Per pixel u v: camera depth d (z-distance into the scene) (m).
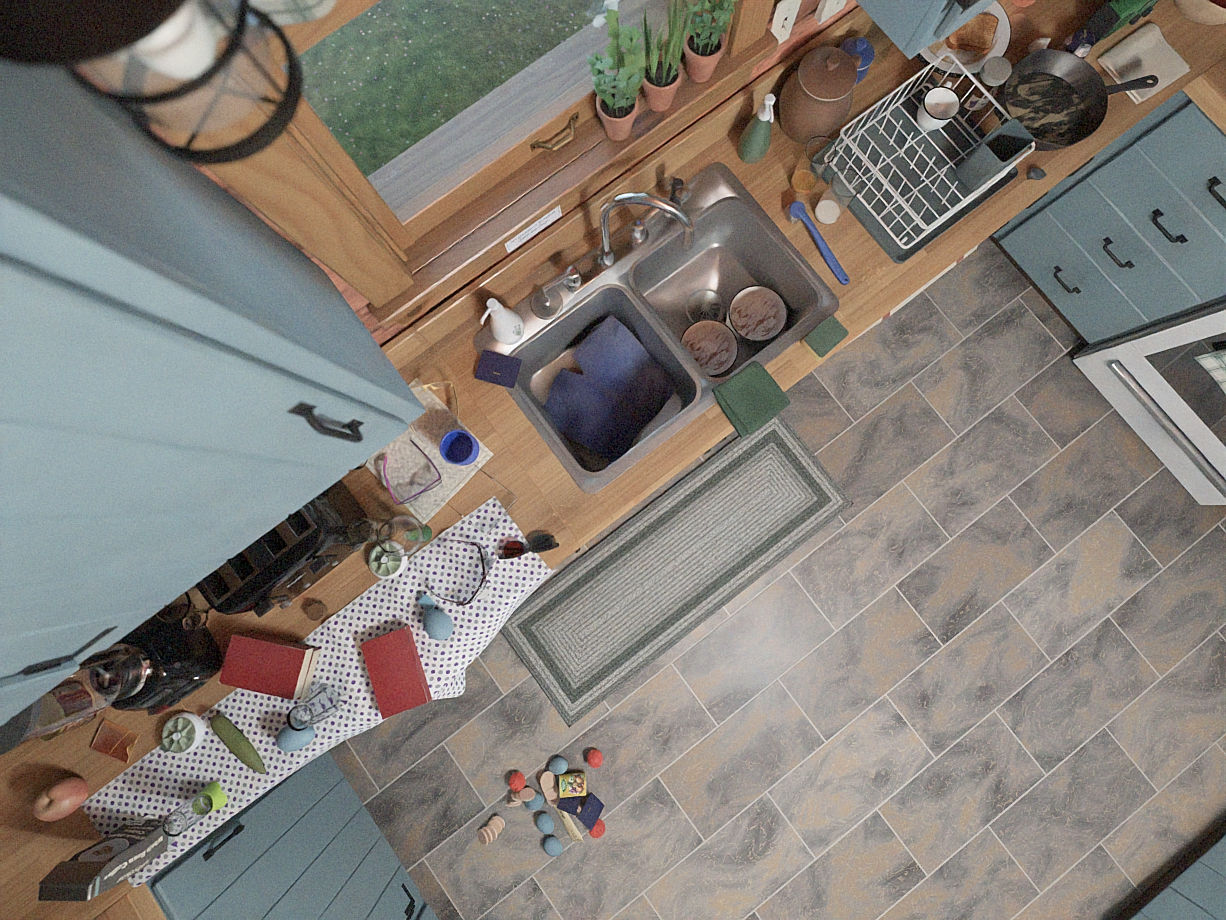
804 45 1.260
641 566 2.114
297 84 0.352
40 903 1.155
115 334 0.355
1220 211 1.496
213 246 0.495
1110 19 1.280
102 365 0.369
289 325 0.537
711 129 1.273
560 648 2.081
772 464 2.154
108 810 1.174
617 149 1.065
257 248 0.619
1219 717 2.033
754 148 1.272
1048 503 2.131
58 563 0.529
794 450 2.158
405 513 1.242
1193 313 1.721
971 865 1.983
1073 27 1.365
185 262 0.416
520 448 1.257
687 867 1.993
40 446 0.394
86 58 0.249
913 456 2.158
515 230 1.053
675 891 1.984
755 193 1.323
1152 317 1.824
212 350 0.427
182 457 0.514
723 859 1.995
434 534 1.236
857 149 1.330
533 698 2.068
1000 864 1.982
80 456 0.427
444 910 1.985
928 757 2.028
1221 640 2.064
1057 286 2.041
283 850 1.548
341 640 1.203
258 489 0.667
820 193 1.321
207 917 1.278
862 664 2.069
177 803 1.174
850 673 2.065
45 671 0.737
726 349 1.451
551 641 2.085
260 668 1.154
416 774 2.041
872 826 2.002
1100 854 1.983
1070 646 2.069
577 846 2.005
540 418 1.260
